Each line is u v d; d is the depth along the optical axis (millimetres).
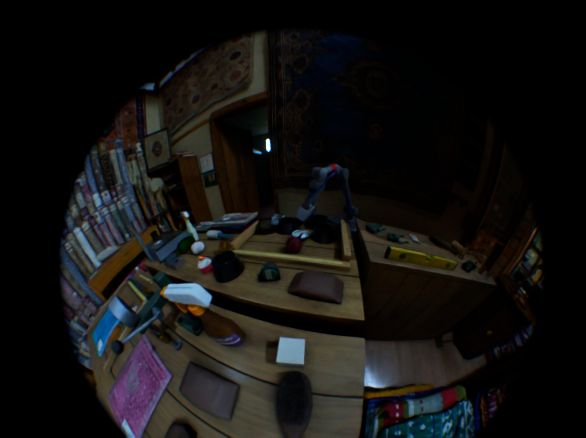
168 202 1921
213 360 252
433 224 1451
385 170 1214
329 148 1225
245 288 423
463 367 503
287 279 455
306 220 821
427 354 761
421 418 118
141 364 163
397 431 117
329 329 405
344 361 265
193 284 167
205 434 102
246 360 266
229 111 924
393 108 620
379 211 1645
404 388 297
